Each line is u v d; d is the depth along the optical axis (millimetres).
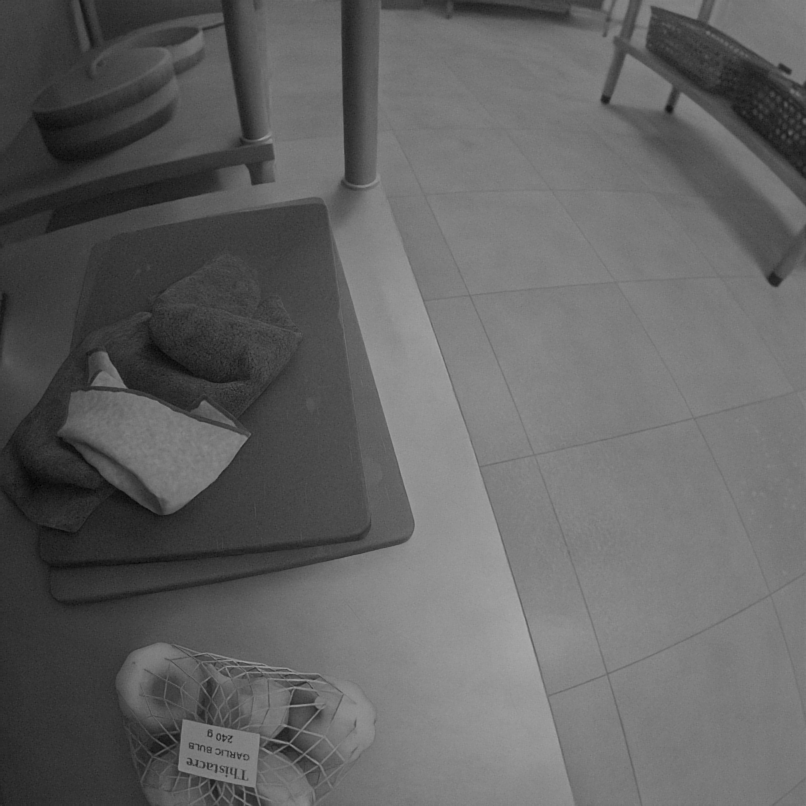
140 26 1048
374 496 333
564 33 1781
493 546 332
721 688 473
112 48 778
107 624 287
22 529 315
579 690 483
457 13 1811
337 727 230
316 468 326
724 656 494
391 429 377
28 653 267
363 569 321
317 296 407
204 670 248
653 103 1377
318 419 345
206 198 530
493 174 991
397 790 246
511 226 892
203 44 792
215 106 674
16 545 308
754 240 968
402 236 857
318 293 408
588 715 467
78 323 405
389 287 456
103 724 251
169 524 299
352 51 392
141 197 921
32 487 324
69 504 286
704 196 1046
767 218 1041
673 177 1077
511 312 770
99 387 312
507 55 1479
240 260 391
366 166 515
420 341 423
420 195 930
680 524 591
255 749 205
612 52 1697
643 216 956
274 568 306
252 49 484
